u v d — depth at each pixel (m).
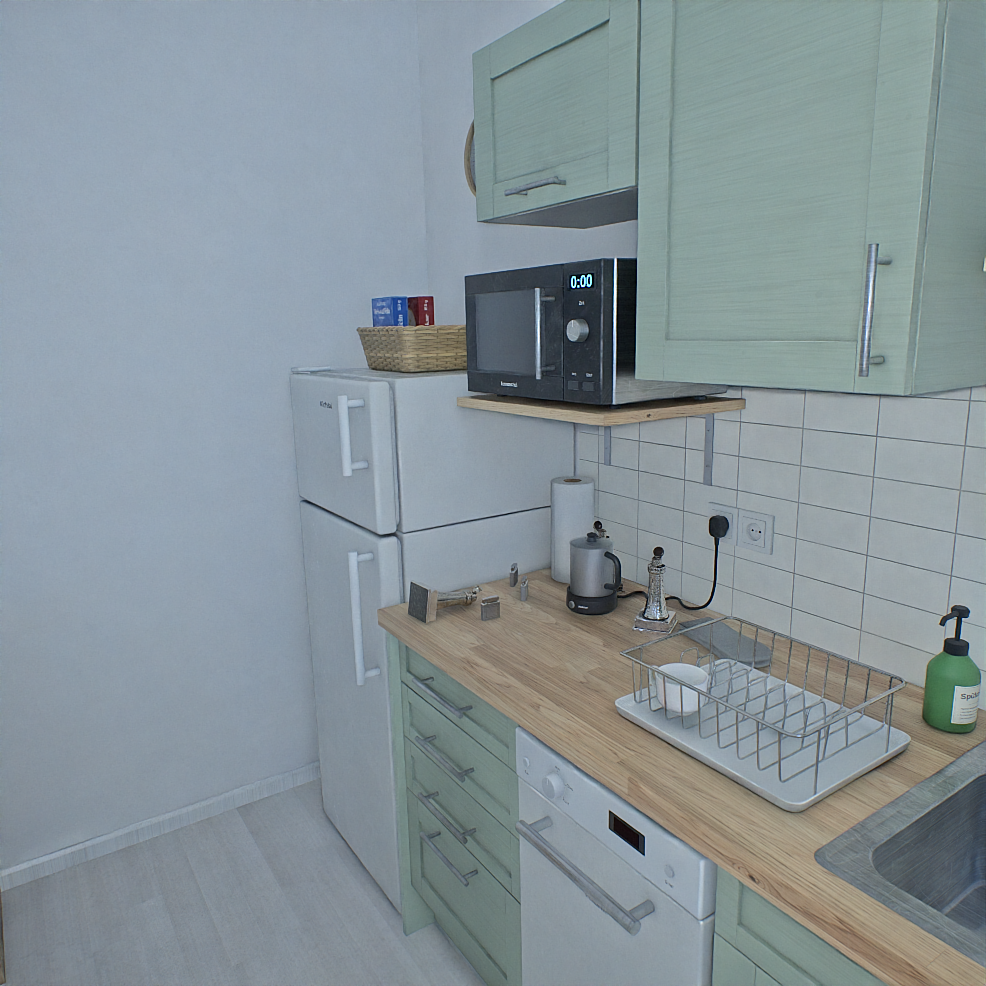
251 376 2.370
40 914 2.108
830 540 1.485
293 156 2.333
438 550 1.893
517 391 1.632
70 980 1.889
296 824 2.463
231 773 2.544
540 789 1.360
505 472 1.968
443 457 1.857
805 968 0.953
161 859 2.316
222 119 2.206
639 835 1.147
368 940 1.989
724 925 1.050
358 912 2.085
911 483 1.339
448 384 1.832
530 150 1.583
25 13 1.915
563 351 1.491
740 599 1.689
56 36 1.957
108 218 2.087
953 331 1.044
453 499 1.893
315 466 2.084
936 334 1.021
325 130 2.374
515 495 1.998
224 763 2.525
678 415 1.498
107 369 2.145
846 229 1.044
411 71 2.498
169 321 2.214
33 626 2.146
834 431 1.447
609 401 1.426
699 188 1.239
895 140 0.967
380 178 2.498
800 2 1.055
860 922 0.839
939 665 1.215
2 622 2.102
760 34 1.112
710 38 1.183
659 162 1.291
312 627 2.293
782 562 1.584
